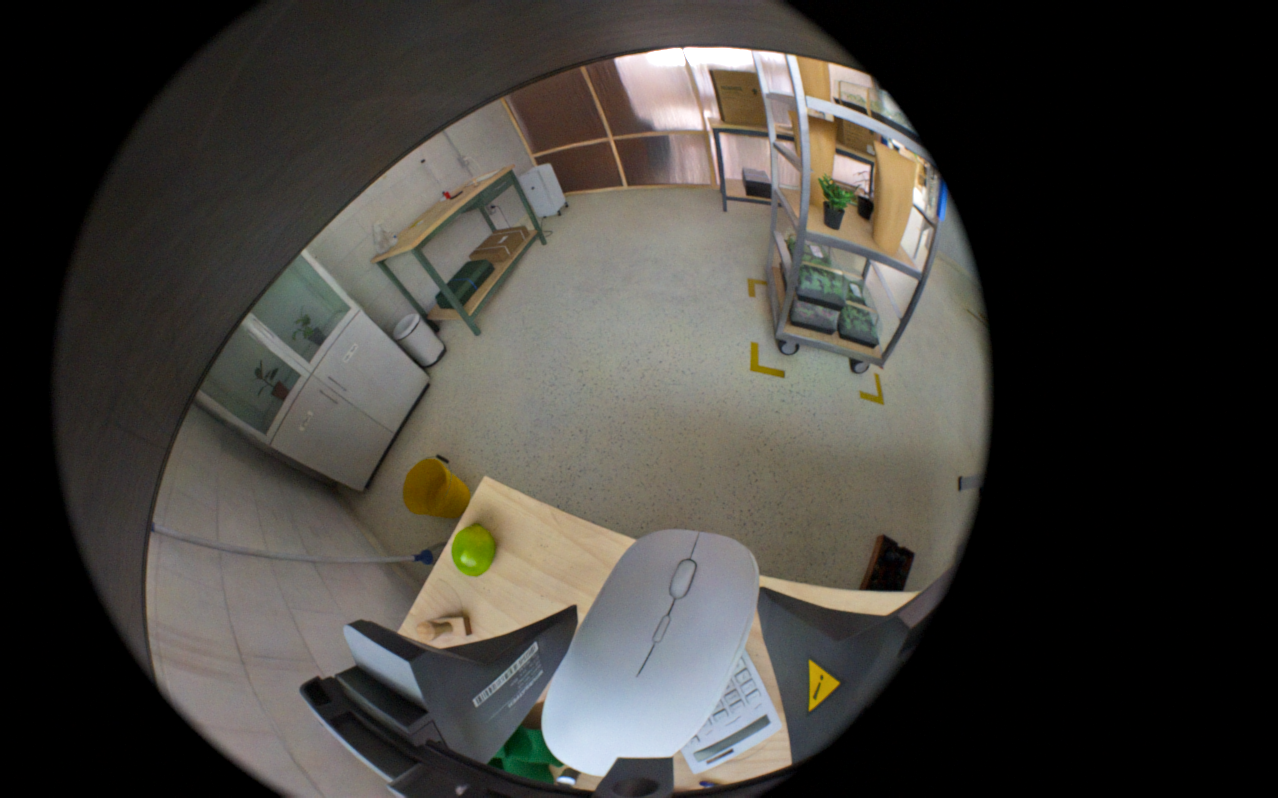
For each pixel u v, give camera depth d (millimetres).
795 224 592
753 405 1018
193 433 738
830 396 814
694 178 2375
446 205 1755
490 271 2215
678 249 1773
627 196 2584
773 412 952
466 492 1352
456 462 1542
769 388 1012
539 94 2050
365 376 1528
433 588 337
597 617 83
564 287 2021
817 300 717
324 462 1377
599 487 1155
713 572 74
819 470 714
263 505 849
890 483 435
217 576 322
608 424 1302
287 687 201
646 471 1105
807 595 142
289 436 1187
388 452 1823
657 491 1038
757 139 2767
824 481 679
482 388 1778
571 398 1469
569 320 1800
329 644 430
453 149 2015
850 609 89
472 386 1827
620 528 1020
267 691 152
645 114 4968
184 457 556
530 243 2361
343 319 1344
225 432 1084
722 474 945
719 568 75
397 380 1716
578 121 2232
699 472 998
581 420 1374
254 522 689
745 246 1517
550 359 1679
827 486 660
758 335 1165
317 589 637
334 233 1507
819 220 536
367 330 1479
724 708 103
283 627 368
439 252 2272
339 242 1560
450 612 307
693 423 1119
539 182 2439
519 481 1327
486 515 376
